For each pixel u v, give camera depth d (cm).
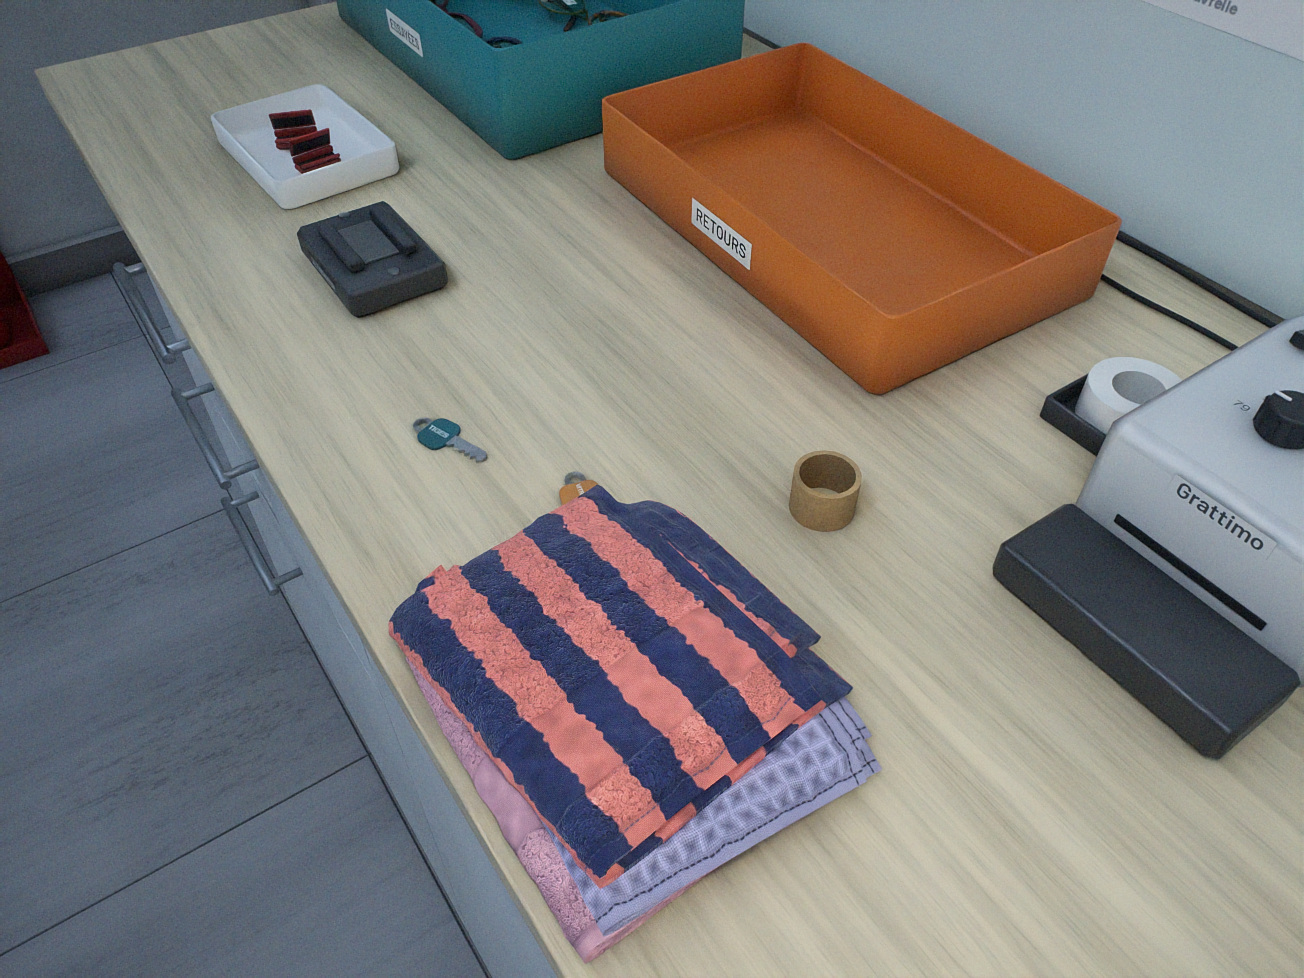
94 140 82.9
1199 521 45.0
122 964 123.3
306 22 100.1
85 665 153.5
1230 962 38.0
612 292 68.2
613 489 55.2
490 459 56.9
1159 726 45.1
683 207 70.8
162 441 188.2
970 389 61.2
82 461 184.4
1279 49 59.3
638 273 69.7
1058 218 67.7
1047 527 49.4
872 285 68.3
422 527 53.3
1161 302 67.5
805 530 53.2
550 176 79.0
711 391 61.0
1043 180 67.5
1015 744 44.4
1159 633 45.0
